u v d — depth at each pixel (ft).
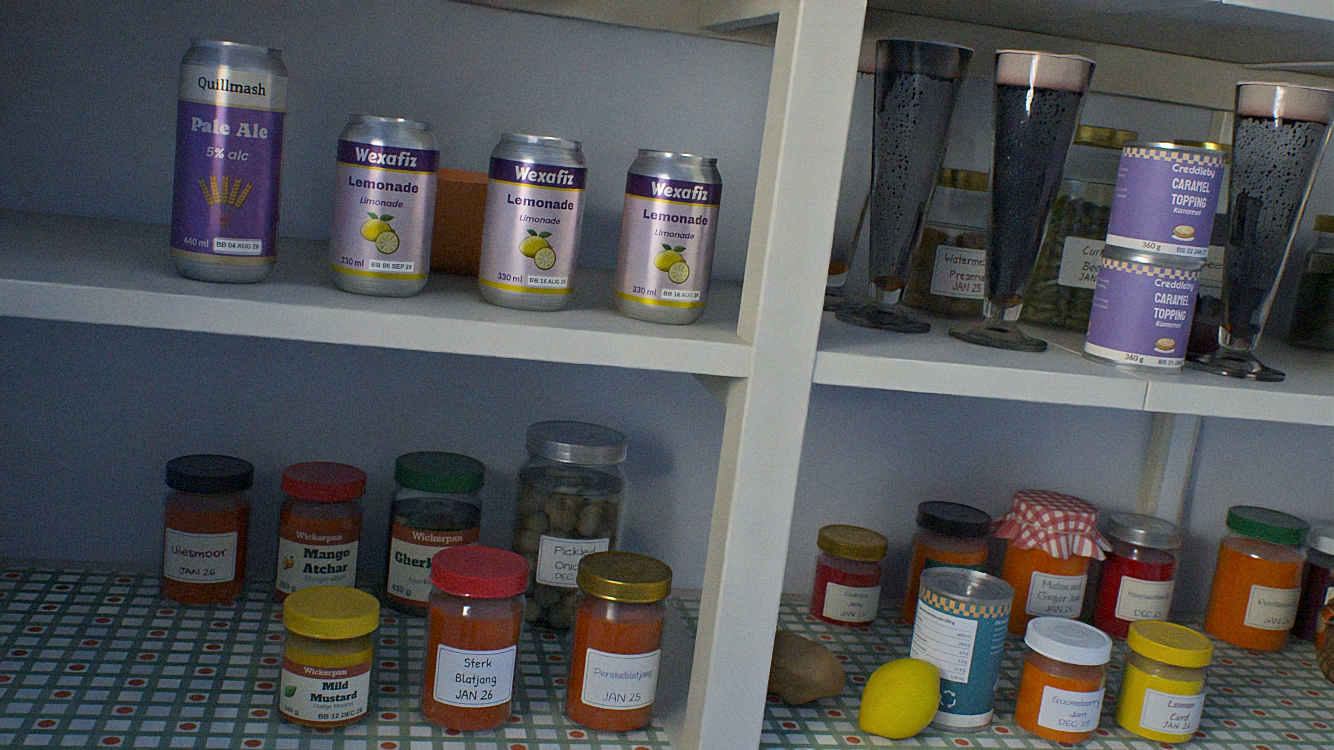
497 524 4.028
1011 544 4.115
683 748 3.106
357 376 3.852
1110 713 3.619
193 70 2.679
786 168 2.760
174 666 3.195
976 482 4.329
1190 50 3.960
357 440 3.890
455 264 3.314
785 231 2.787
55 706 2.929
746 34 3.807
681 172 2.898
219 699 3.057
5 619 3.337
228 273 2.756
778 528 2.921
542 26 3.758
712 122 3.912
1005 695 3.655
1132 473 4.440
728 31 3.795
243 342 3.767
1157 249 3.119
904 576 4.345
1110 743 3.426
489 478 3.994
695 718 3.038
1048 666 3.410
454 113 3.757
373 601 3.037
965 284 3.685
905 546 4.324
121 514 3.795
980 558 4.019
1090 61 3.164
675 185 2.896
